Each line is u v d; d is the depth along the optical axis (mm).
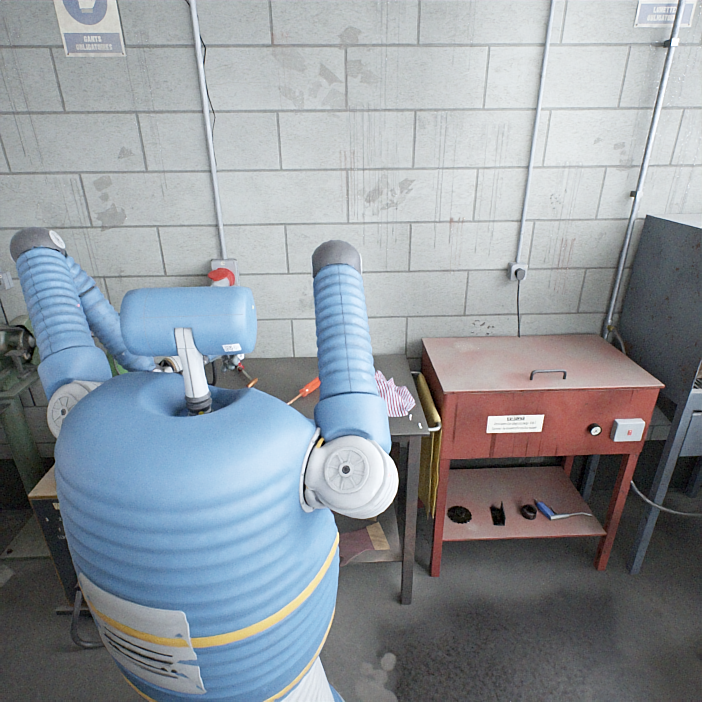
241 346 769
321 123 1726
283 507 709
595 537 2209
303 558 777
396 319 2055
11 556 2113
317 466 735
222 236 1862
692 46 1669
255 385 1811
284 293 1987
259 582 712
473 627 1811
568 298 2045
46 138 1712
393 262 1950
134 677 821
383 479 718
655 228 1811
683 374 1681
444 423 1690
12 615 1873
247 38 1609
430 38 1630
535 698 1582
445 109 1722
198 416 732
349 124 1731
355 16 1595
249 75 1655
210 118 1706
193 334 749
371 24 1606
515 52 1656
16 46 1594
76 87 1650
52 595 1953
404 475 2409
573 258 1972
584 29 1636
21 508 2404
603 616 1848
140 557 667
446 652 1725
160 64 1631
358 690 1608
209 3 1565
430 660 1699
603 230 1928
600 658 1700
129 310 744
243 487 661
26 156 1734
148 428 703
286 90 1678
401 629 1806
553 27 1630
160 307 746
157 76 1646
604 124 1763
